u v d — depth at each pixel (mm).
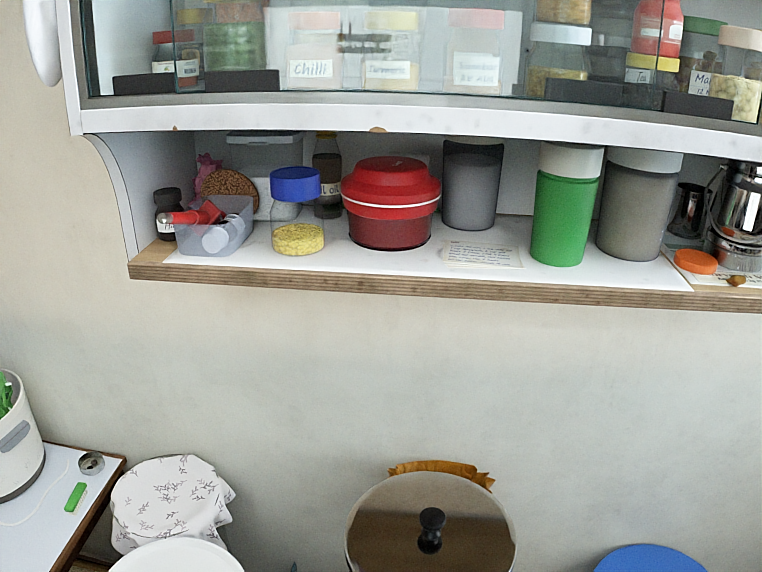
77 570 1360
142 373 1101
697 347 958
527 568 1289
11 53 810
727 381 987
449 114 516
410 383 1046
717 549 1227
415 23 530
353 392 1068
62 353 1103
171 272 671
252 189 767
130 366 1096
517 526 1214
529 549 1252
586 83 505
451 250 717
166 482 1099
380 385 1055
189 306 1013
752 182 635
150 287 1001
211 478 1106
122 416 1168
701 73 639
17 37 797
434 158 840
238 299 995
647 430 1055
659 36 480
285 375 1065
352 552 710
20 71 825
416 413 1079
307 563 1350
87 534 1047
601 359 986
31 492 1057
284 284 664
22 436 1009
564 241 663
